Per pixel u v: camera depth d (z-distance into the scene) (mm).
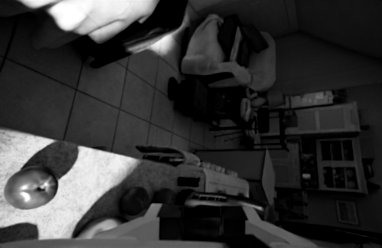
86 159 461
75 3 725
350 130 4652
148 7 909
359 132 4597
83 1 702
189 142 2604
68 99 1393
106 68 1658
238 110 2427
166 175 685
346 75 2474
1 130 349
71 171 433
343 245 3317
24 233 367
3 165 348
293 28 2865
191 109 2301
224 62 2571
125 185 544
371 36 2198
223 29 2382
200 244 52
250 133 3101
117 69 1747
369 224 4566
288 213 5271
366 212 4625
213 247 51
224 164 2230
